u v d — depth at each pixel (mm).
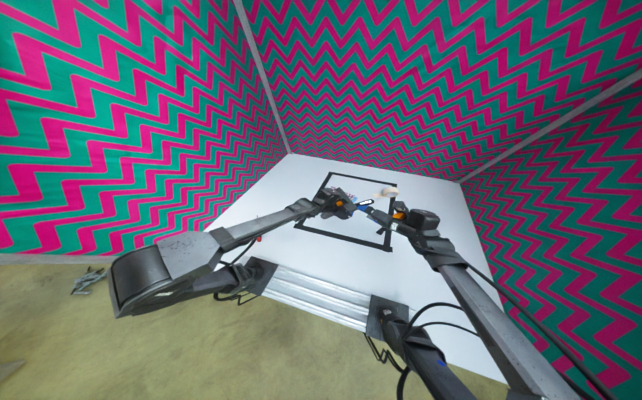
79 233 329
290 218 279
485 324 165
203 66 430
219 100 504
